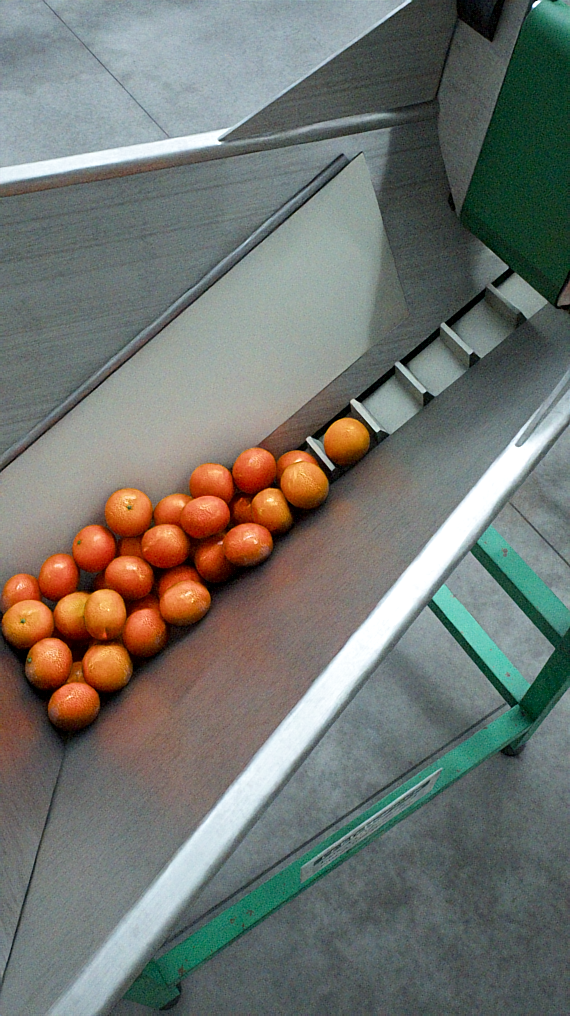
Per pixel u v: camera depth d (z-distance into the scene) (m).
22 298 0.964
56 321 0.980
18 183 0.914
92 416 1.020
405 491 0.848
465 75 0.926
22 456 1.021
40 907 0.671
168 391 1.028
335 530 0.906
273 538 1.054
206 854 0.565
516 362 0.932
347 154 0.979
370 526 0.838
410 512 0.792
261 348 1.032
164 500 1.046
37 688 0.973
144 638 0.974
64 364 0.999
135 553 1.043
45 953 0.604
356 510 0.910
